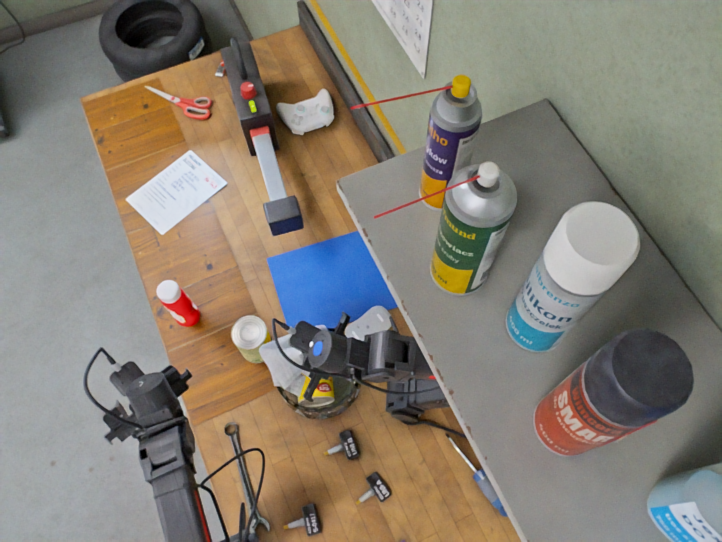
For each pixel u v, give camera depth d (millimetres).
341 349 949
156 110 1629
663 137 607
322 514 1209
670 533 537
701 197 592
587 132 721
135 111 1627
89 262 2435
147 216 1490
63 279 2402
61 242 2472
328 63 1639
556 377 616
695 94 548
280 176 1417
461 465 1252
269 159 1437
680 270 664
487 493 1204
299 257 1447
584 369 462
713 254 608
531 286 538
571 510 563
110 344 2291
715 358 626
